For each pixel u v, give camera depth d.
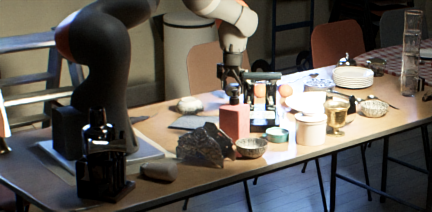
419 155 5.117
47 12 5.090
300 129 3.076
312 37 4.575
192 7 3.187
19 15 4.972
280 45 6.461
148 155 2.886
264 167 2.900
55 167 2.792
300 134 3.083
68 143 2.792
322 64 4.636
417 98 3.673
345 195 4.532
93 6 2.814
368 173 4.823
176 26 5.344
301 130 3.075
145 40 5.624
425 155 4.767
